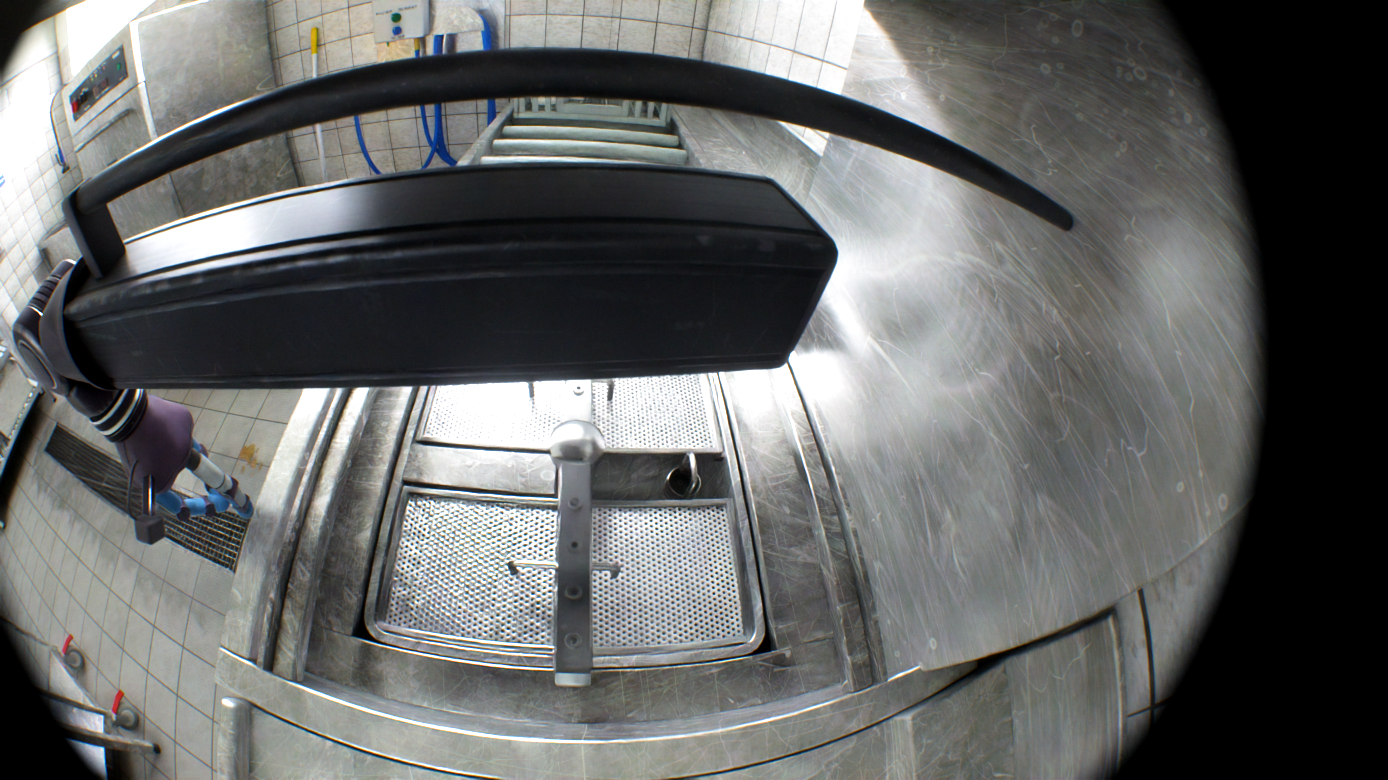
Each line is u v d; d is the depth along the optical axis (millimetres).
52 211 816
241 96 1073
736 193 136
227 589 788
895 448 343
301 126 86
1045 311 173
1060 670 112
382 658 288
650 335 134
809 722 206
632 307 124
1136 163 71
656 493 617
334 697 192
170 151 70
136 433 158
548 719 273
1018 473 187
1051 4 84
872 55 329
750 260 116
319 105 81
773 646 336
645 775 184
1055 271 161
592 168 141
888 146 113
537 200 118
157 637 536
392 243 98
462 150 1727
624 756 195
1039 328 179
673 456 668
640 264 114
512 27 1322
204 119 71
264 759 122
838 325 465
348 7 1119
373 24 1146
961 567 222
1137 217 81
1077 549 115
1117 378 108
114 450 931
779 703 269
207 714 450
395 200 116
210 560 840
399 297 108
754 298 127
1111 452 106
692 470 468
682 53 1424
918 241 315
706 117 1280
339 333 114
